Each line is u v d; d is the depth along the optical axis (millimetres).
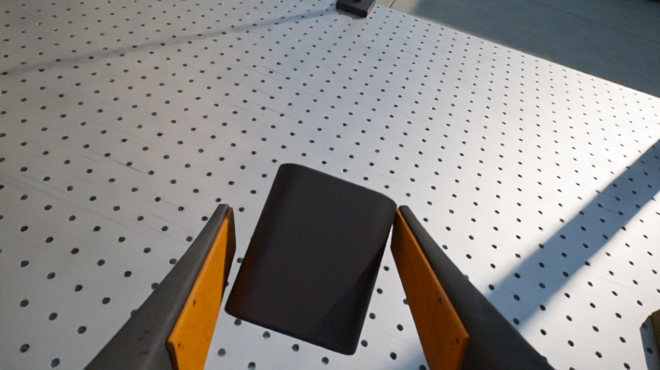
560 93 629
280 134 455
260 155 428
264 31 596
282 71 537
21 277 302
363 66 580
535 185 474
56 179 364
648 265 422
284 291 100
